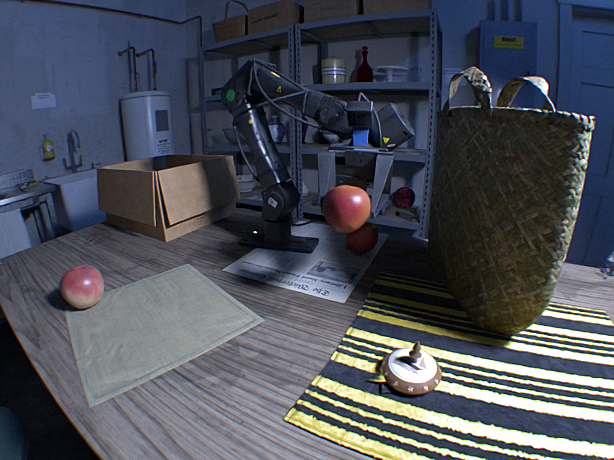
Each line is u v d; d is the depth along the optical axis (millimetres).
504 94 449
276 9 1864
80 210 1738
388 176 462
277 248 705
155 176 695
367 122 483
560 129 260
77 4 1755
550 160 277
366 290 536
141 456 230
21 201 1408
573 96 1548
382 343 398
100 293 461
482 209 402
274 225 694
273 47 2357
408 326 430
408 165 2200
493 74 1614
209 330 429
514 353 350
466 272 448
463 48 1741
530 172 305
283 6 1831
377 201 430
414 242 739
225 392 321
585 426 221
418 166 2164
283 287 551
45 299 472
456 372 334
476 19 1630
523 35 1438
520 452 217
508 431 243
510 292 348
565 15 1323
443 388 313
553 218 285
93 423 255
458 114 457
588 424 222
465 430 254
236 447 253
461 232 465
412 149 2027
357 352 384
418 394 301
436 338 399
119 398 294
